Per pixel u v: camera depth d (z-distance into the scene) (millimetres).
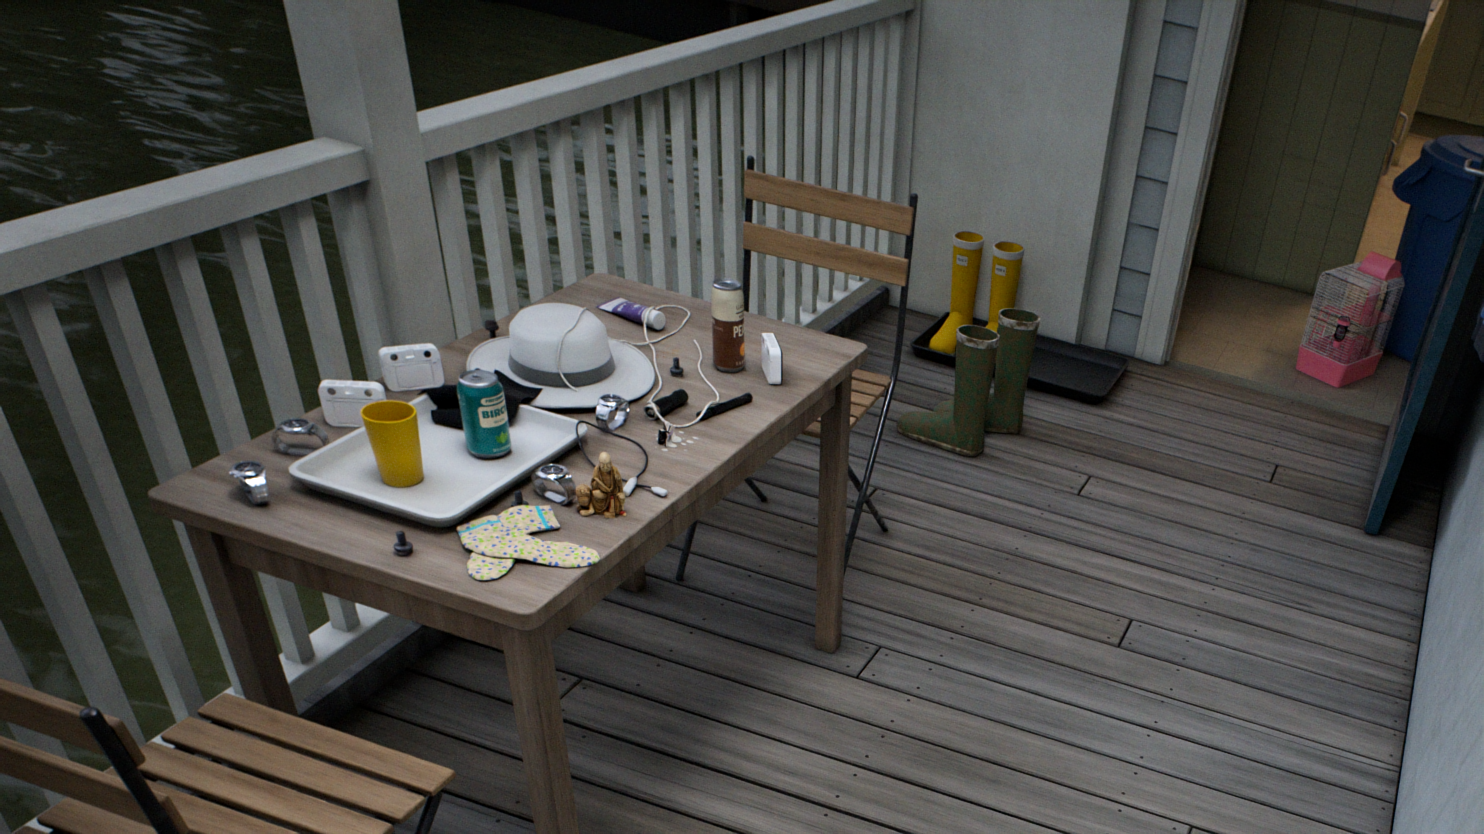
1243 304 5215
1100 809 2653
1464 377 4302
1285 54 4927
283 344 2105
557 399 2107
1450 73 7891
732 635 2933
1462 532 3212
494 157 2444
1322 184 5168
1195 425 4221
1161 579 3416
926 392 4107
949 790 2629
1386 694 3159
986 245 4406
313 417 1970
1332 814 2756
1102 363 4486
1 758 1356
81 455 1836
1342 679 3174
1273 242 5362
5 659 1811
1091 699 2949
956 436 3776
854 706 2797
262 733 1799
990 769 2700
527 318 2129
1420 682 3121
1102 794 2693
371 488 1832
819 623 2890
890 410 3966
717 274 3386
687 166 3090
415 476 1847
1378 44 4815
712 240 3312
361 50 2024
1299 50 4905
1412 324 4895
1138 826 2630
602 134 2738
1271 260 5408
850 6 3616
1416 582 3615
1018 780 2686
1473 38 7744
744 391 2263
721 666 2836
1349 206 5188
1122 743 2839
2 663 1809
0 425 1703
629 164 2864
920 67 4115
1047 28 3933
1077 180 4182
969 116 4162
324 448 1847
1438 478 4184
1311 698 3085
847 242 4113
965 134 4200
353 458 1885
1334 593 3496
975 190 4302
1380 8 4743
